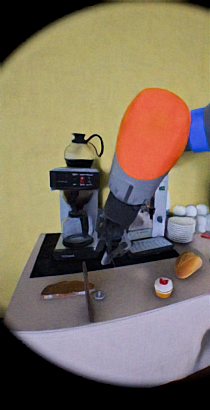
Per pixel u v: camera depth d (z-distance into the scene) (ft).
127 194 1.001
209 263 2.564
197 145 1.138
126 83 3.360
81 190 2.300
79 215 2.480
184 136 0.888
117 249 1.139
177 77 3.735
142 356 1.732
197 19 3.627
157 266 2.433
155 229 3.164
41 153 3.033
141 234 3.043
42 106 2.888
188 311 1.838
